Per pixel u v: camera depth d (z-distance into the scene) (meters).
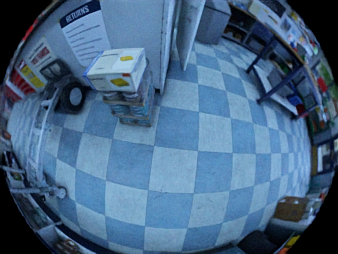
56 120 0.632
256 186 0.610
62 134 0.605
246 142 0.733
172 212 0.531
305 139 0.918
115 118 0.701
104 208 0.483
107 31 0.282
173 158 0.651
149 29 0.303
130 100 0.409
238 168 0.658
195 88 0.849
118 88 0.311
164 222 0.500
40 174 0.260
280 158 0.713
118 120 0.698
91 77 0.249
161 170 0.620
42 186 0.234
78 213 0.411
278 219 0.338
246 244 0.308
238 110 0.827
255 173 0.649
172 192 0.579
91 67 0.245
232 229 0.471
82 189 0.500
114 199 0.521
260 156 0.703
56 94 0.436
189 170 0.634
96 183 0.538
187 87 0.843
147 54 0.440
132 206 0.521
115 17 0.221
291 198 0.403
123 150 0.637
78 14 0.125
